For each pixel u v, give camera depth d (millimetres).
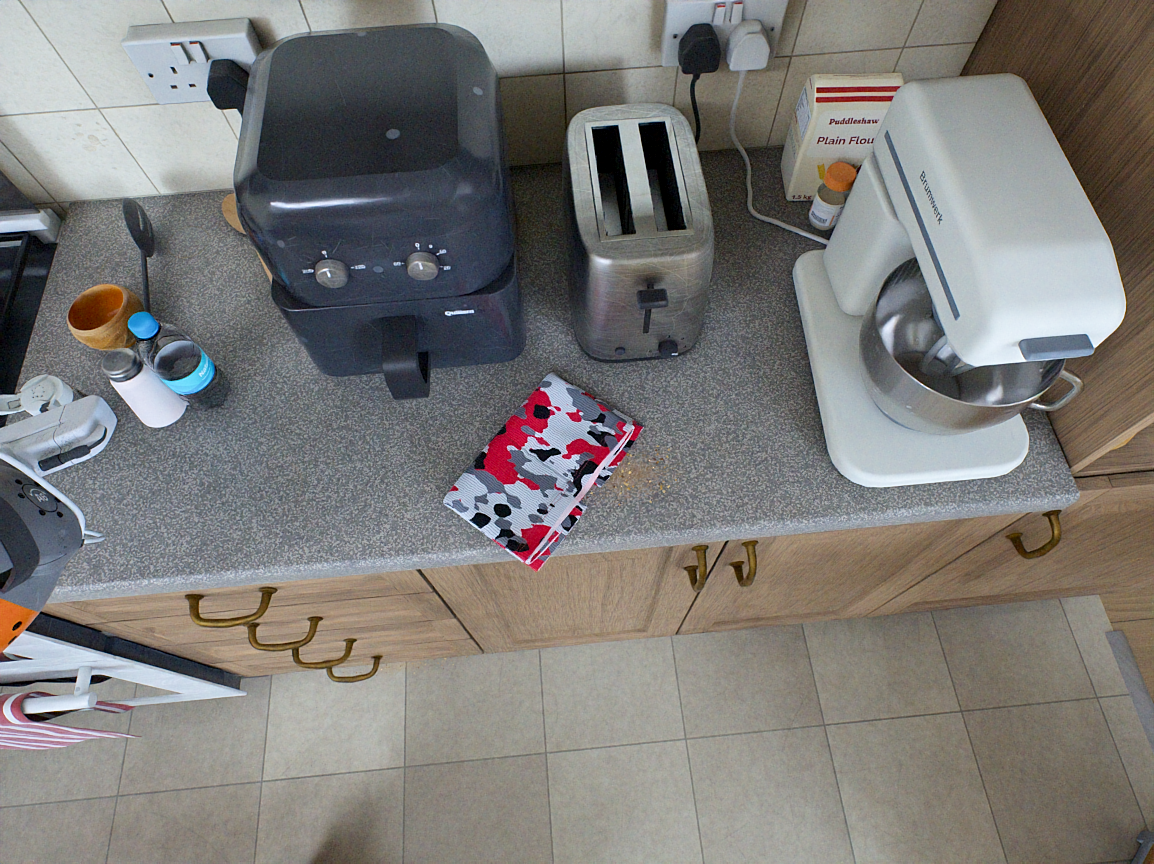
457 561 848
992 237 630
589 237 790
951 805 1514
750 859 1477
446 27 772
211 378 878
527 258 1019
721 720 1594
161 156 1020
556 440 877
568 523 838
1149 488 904
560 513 837
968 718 1588
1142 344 747
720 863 1475
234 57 862
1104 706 1595
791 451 882
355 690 1633
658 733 1584
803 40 949
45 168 1020
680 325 872
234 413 917
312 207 672
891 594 1345
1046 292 616
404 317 804
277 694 1632
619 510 852
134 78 911
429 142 691
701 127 1061
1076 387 742
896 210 763
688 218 798
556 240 1032
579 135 859
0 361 983
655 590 1177
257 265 1021
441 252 719
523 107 1002
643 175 828
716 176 1082
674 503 854
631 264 778
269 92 725
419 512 854
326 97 720
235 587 936
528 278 1003
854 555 1070
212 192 1083
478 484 851
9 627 572
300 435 902
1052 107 845
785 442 887
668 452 884
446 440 895
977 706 1599
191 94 900
